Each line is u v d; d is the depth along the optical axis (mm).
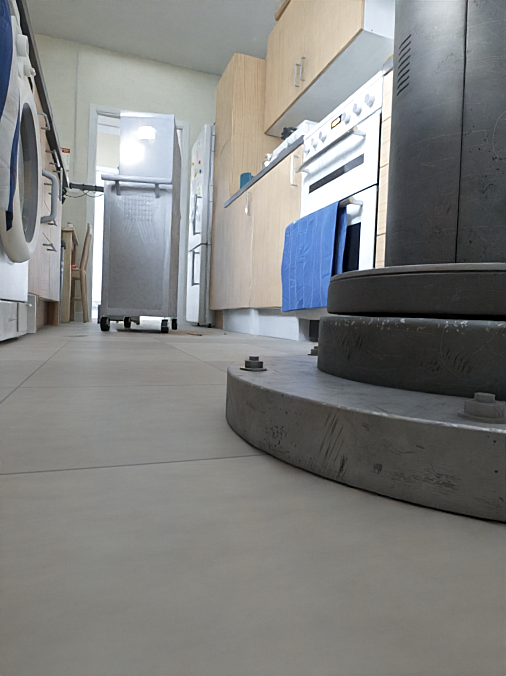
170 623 128
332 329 381
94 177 3955
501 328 279
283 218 2008
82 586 144
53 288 2308
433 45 358
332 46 2142
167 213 2079
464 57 340
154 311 2096
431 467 214
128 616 130
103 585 145
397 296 323
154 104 4105
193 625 128
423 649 121
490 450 202
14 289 1143
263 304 2231
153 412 408
